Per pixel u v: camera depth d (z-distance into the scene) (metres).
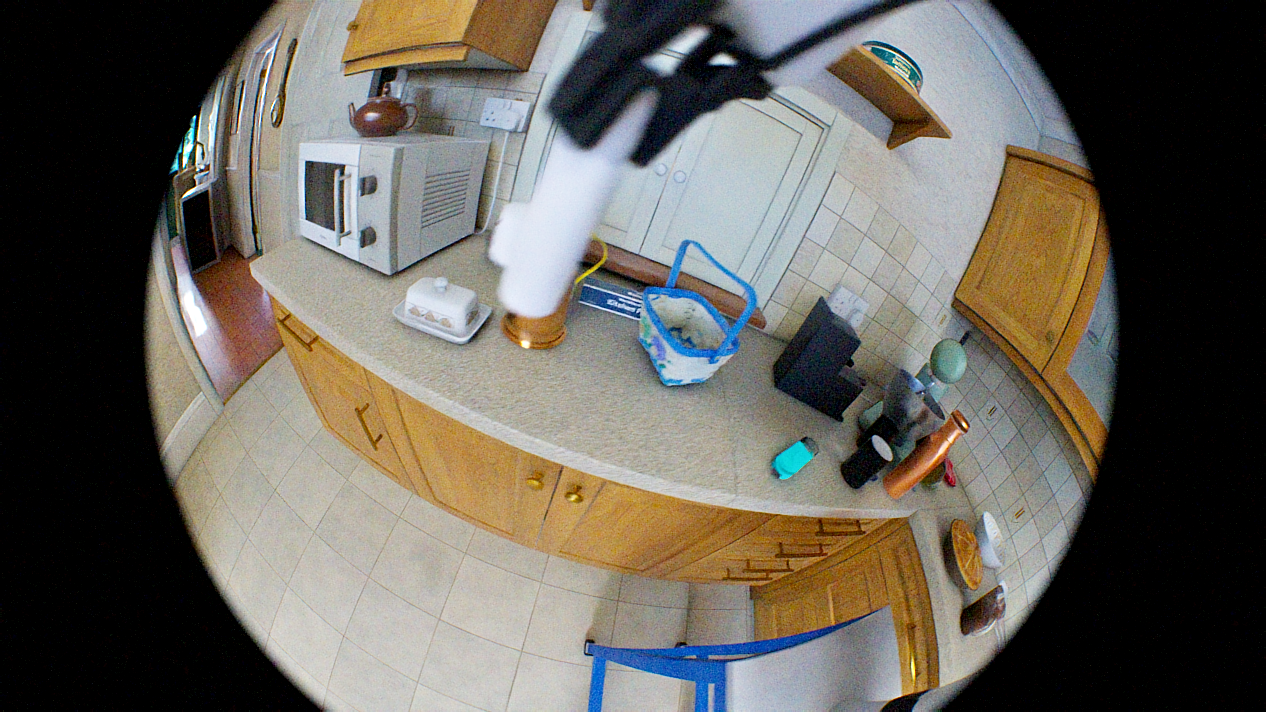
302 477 0.614
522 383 0.441
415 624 0.477
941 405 0.841
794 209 0.709
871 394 0.875
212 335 0.537
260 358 0.787
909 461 0.447
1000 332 0.458
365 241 0.429
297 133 0.507
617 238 0.843
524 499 0.568
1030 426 0.328
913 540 0.417
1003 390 0.513
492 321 0.529
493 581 0.751
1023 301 0.360
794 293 0.841
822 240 0.742
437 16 0.278
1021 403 0.403
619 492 0.495
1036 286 0.299
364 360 0.357
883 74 0.334
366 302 0.427
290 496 0.516
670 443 0.444
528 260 0.124
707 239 0.818
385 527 0.708
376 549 0.620
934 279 0.706
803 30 0.054
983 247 0.551
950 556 0.281
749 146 0.663
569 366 0.509
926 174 0.547
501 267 0.699
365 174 0.375
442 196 0.566
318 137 0.546
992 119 0.298
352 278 0.456
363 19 0.224
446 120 0.666
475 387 0.399
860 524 0.543
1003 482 0.372
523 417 0.392
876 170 0.599
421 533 0.771
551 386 0.458
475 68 0.576
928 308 0.765
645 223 0.810
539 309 0.142
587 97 0.076
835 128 0.560
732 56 0.080
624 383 0.522
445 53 0.348
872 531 0.570
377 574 0.548
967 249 0.613
